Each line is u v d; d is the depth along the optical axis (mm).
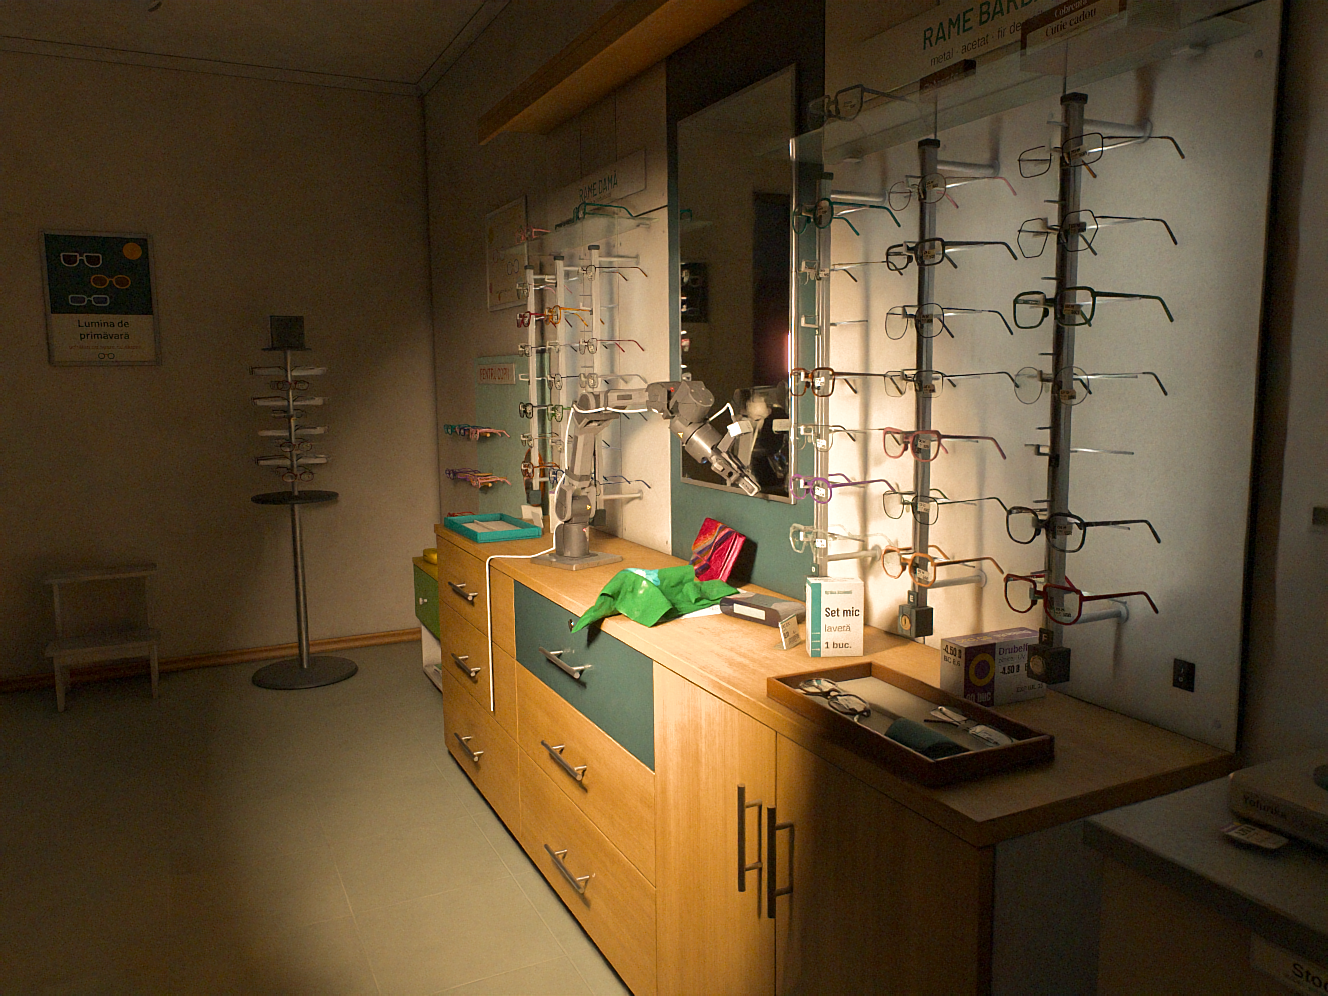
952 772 1137
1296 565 1151
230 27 3819
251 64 4273
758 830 1461
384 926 2353
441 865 2643
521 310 3583
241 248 4377
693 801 1647
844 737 1274
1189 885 780
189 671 4417
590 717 2049
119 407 4235
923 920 1137
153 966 2203
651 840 1812
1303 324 1126
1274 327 1156
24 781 3226
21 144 3983
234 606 4524
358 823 2897
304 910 2428
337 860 2677
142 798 3086
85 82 4056
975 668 1376
